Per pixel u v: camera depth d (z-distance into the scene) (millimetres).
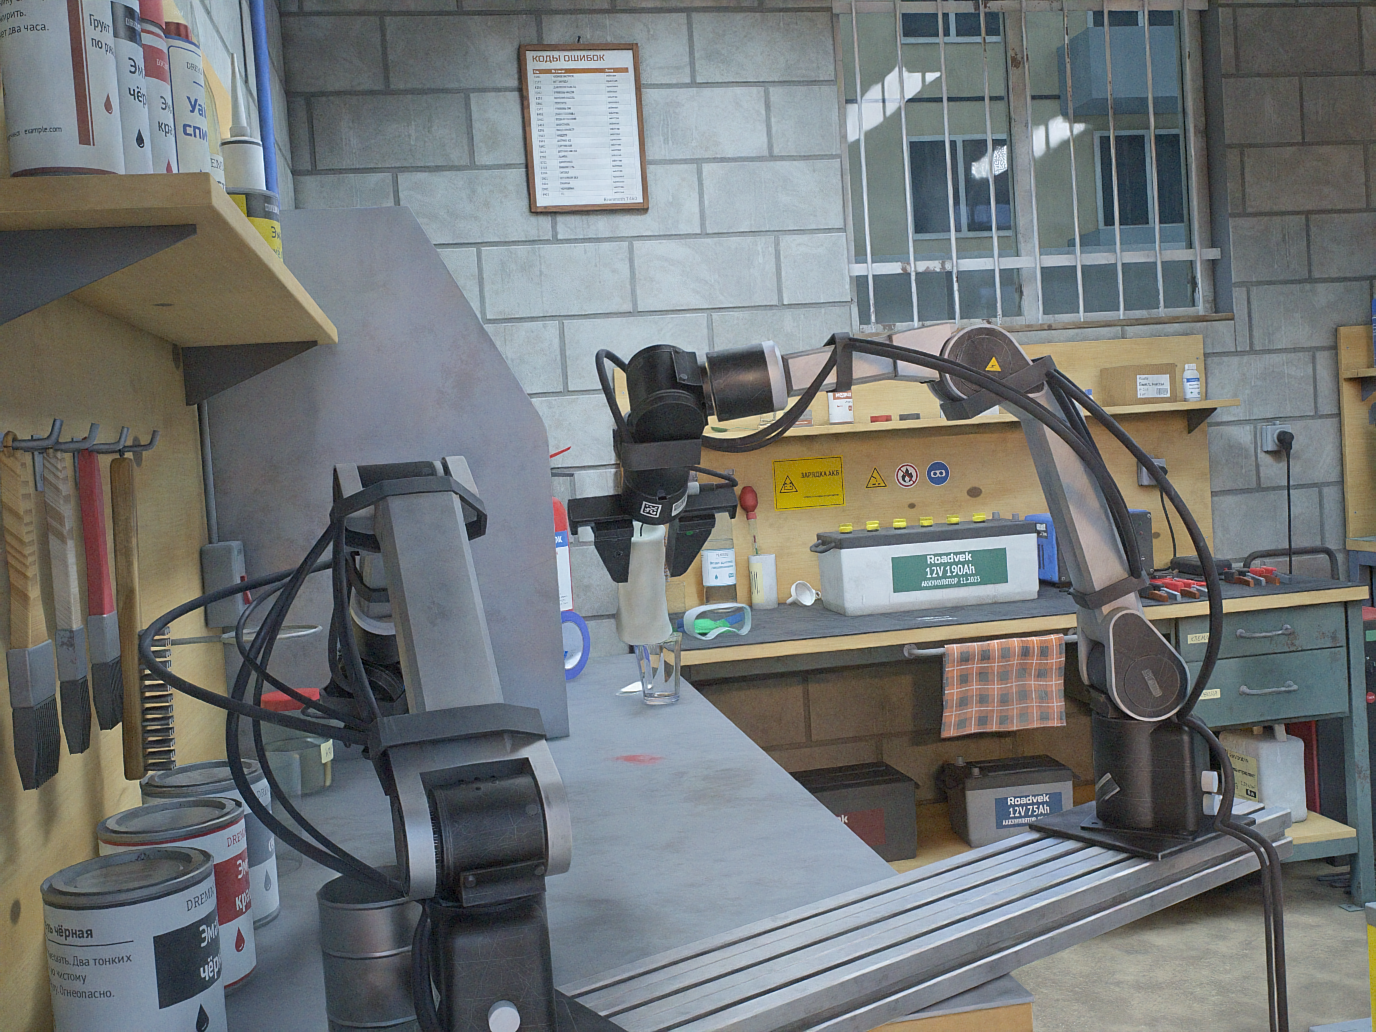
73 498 1097
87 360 1174
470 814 740
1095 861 1034
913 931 915
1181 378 3838
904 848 3269
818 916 956
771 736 3680
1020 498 3762
